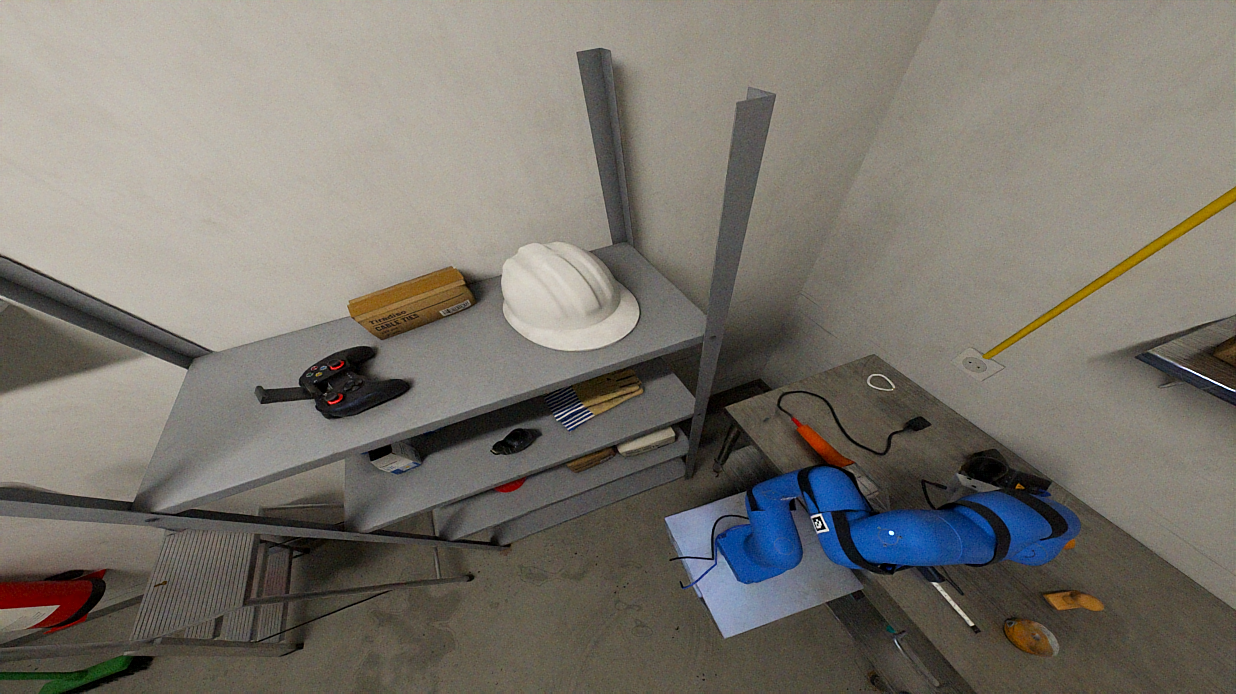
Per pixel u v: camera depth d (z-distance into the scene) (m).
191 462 0.557
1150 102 0.517
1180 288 0.575
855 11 0.621
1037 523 0.484
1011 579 0.767
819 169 0.888
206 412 0.622
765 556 0.693
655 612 1.418
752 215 0.939
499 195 0.671
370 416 0.583
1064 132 0.601
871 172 0.913
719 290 0.533
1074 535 0.512
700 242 0.955
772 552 0.682
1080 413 0.774
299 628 1.495
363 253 0.673
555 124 0.605
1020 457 0.935
